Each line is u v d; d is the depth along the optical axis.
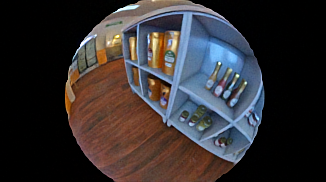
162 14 0.158
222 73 0.419
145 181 0.239
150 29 0.364
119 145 0.496
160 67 0.496
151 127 0.717
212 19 0.077
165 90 0.512
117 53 2.989
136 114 0.814
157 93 0.675
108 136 0.527
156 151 0.527
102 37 1.553
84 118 0.538
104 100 0.890
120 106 0.864
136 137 0.607
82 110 0.611
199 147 0.559
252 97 0.106
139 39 0.373
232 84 0.231
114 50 2.719
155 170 0.370
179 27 0.344
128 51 0.650
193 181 0.222
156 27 0.378
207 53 0.426
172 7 0.097
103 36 1.557
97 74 1.604
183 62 0.262
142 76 0.617
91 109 0.702
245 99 0.163
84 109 0.645
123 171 0.275
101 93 0.994
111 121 0.674
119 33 2.195
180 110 0.687
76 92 0.848
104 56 2.149
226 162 0.286
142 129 0.685
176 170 0.377
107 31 1.502
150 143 0.583
